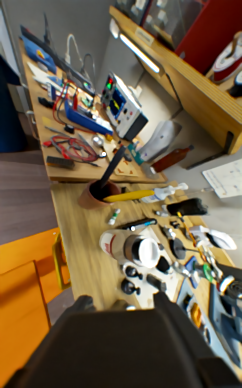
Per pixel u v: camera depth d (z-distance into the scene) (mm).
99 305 124
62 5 569
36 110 227
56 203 153
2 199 616
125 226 196
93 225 171
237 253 380
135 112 347
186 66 217
